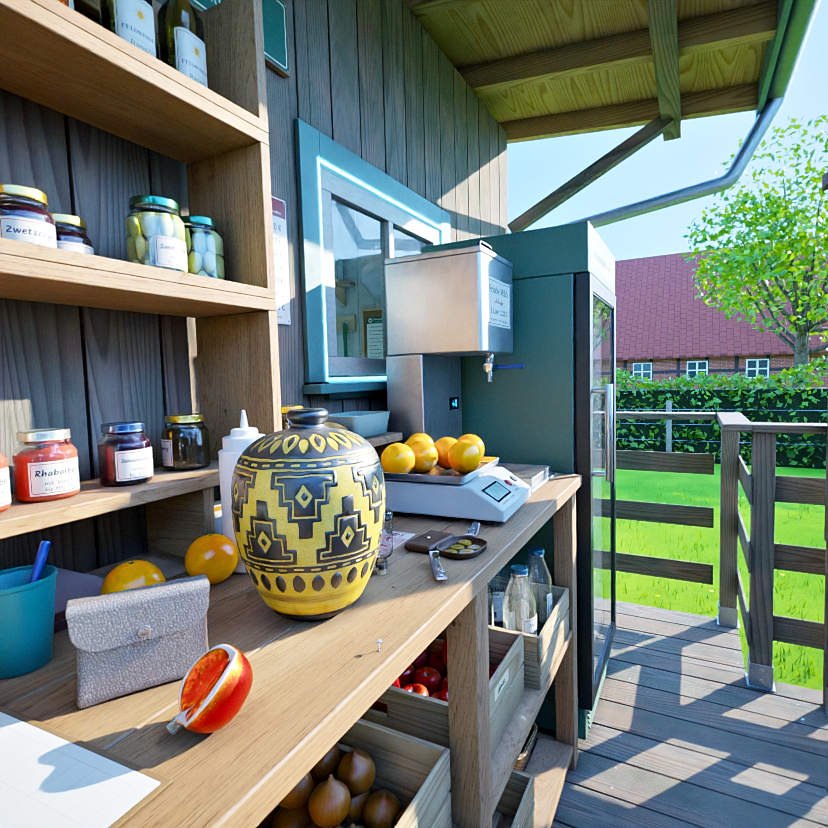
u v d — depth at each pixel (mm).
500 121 2952
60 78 742
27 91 773
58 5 648
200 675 479
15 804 389
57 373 849
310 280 1379
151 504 956
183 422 927
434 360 1543
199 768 424
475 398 1775
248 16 937
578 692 1698
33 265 624
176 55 885
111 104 812
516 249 1673
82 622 496
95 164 901
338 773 884
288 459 616
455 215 2253
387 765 923
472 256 1381
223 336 1025
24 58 696
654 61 1978
